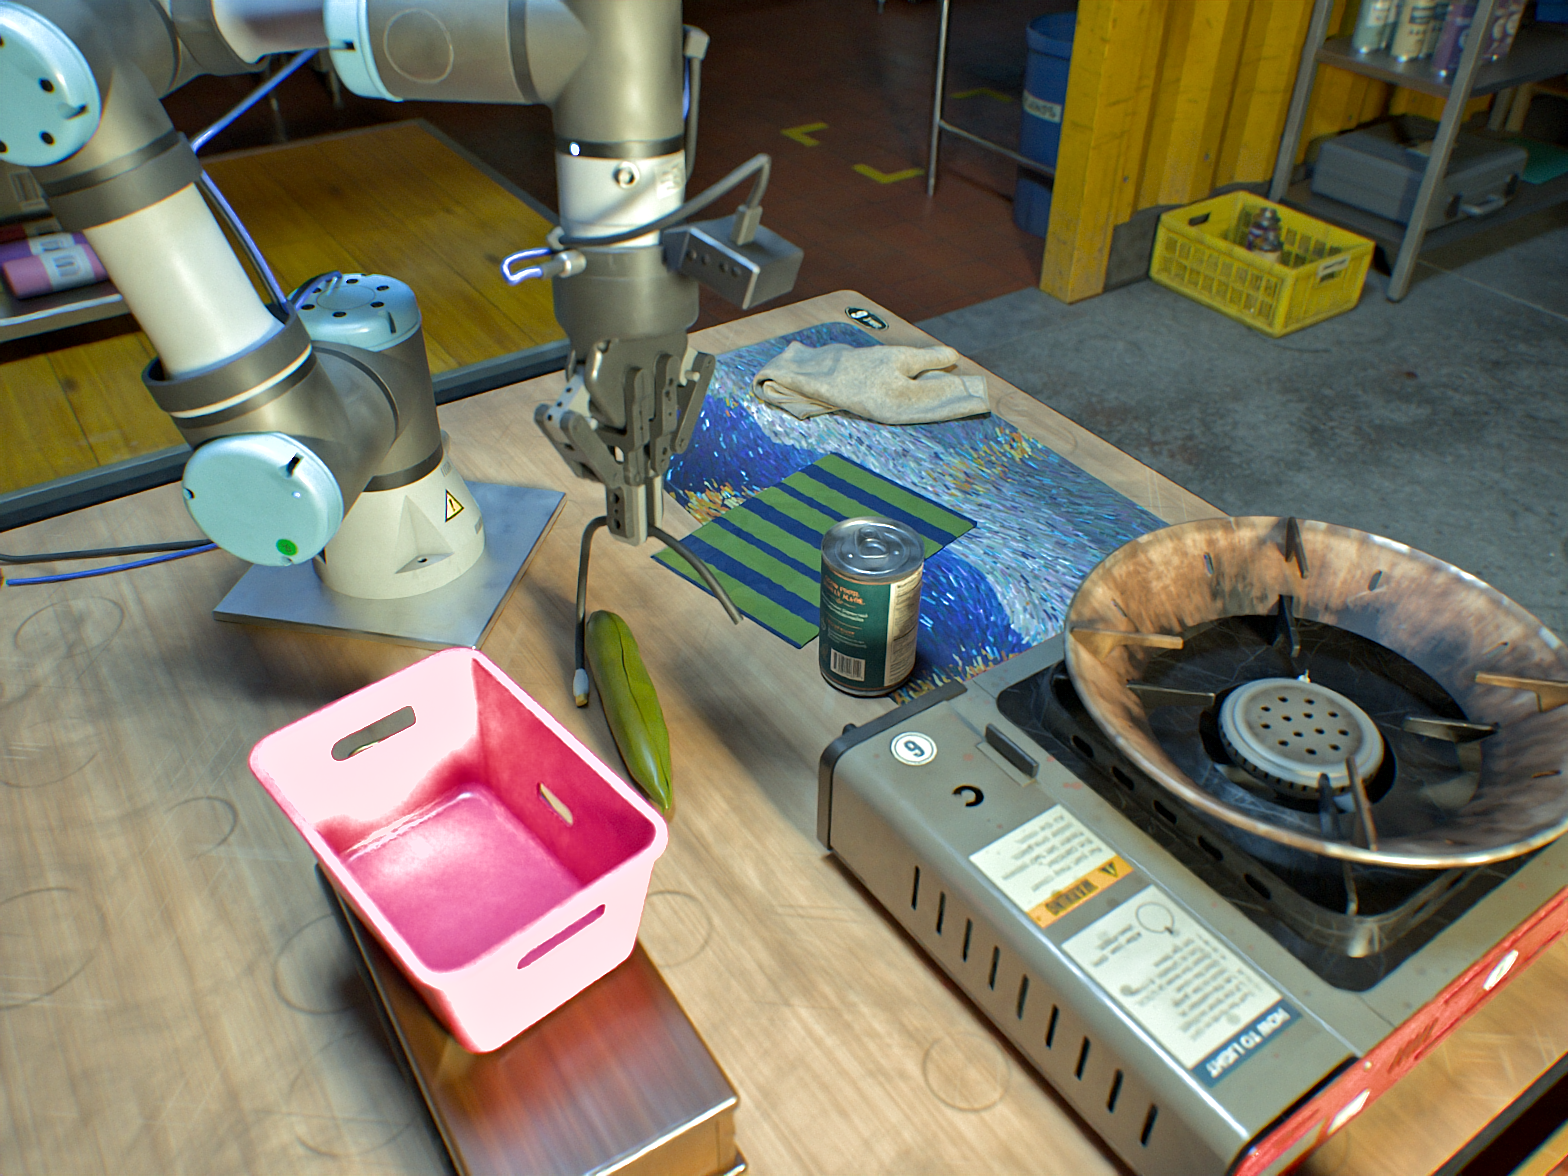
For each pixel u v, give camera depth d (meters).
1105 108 2.829
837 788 0.704
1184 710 0.743
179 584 0.958
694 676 0.882
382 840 0.676
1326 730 0.704
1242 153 3.265
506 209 2.860
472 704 0.682
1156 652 0.781
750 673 0.885
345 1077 0.642
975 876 0.631
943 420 1.152
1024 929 0.607
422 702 0.668
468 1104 0.562
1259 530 0.783
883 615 0.822
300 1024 0.665
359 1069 0.645
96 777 0.802
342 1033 0.661
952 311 3.063
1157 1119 0.558
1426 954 0.601
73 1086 0.637
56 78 0.614
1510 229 3.497
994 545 1.004
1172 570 0.768
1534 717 0.675
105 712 0.848
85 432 2.089
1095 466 1.101
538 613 0.935
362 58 0.598
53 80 0.614
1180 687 0.708
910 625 0.842
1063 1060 0.606
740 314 3.040
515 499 1.036
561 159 0.620
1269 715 0.713
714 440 1.125
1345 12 3.207
